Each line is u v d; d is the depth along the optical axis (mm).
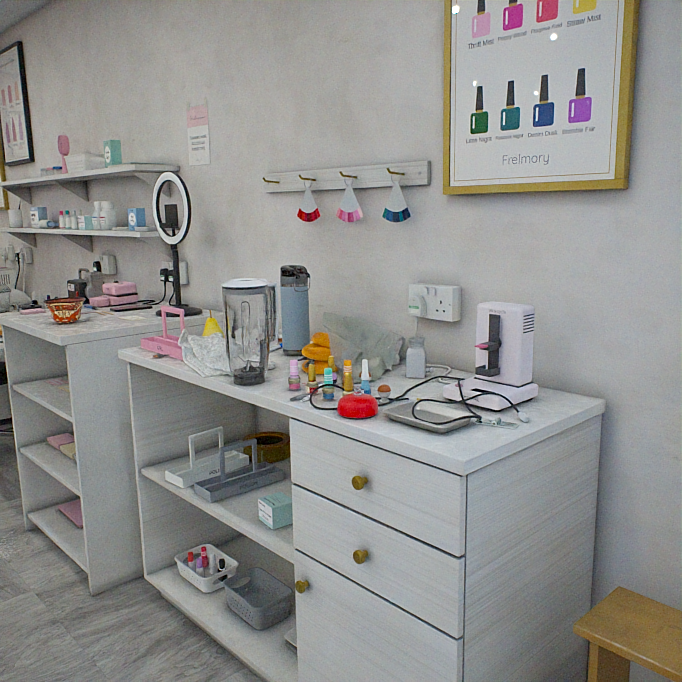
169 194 2715
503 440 1207
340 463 1358
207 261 2586
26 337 2646
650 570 1448
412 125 1751
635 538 1462
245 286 1551
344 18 1874
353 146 1920
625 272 1394
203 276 2623
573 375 1515
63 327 2249
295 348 1915
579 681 1559
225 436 2355
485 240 1636
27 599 2263
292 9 2025
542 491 1323
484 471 1174
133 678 1870
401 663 1309
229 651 1969
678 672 1127
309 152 2062
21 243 4140
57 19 3276
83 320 2387
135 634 2064
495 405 1359
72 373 2128
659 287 1347
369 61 1829
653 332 1369
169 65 2583
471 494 1156
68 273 3646
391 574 1293
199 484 1959
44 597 2273
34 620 2145
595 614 1289
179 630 2080
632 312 1395
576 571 1472
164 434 2190
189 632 2069
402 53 1741
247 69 2229
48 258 3836
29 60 3616
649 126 1317
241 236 2394
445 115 1639
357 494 1333
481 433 1246
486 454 1156
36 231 3378
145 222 2762
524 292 1577
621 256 1395
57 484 2808
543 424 1290
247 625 1934
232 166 2373
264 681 1844
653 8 1280
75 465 2480
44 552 2574
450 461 1137
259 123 2224
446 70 1617
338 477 1369
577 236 1460
